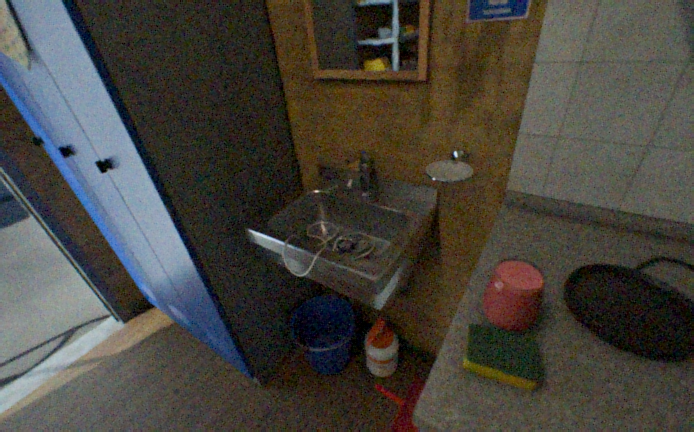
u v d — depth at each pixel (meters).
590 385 0.416
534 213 0.757
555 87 0.624
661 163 0.593
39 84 0.860
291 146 1.139
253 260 1.116
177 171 0.806
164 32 0.704
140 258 1.274
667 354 0.424
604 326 0.471
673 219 0.627
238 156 0.954
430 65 0.745
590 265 0.568
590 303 0.507
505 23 0.625
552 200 0.732
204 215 0.904
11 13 0.699
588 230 0.686
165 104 0.743
